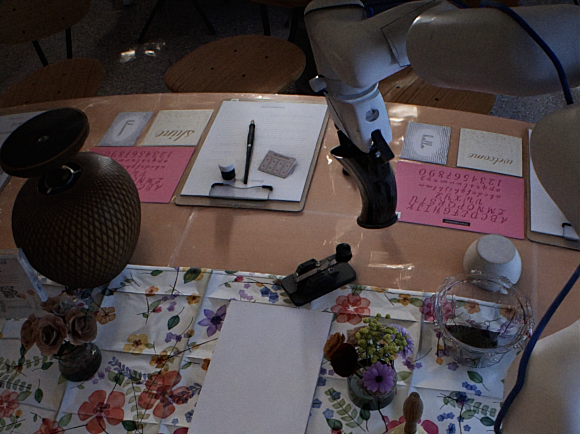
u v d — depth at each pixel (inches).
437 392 38.65
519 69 17.50
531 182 46.08
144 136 50.34
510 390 21.53
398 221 44.72
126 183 38.40
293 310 41.26
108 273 40.85
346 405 38.47
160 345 40.76
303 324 40.76
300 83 85.31
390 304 41.48
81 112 34.16
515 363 21.14
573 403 19.52
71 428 38.40
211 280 42.84
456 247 43.55
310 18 26.28
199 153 48.50
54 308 36.00
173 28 111.42
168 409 38.74
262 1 68.57
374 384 34.53
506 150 47.94
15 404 39.32
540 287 41.93
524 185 46.24
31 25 68.07
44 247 36.65
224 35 108.34
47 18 68.00
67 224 36.07
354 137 33.70
